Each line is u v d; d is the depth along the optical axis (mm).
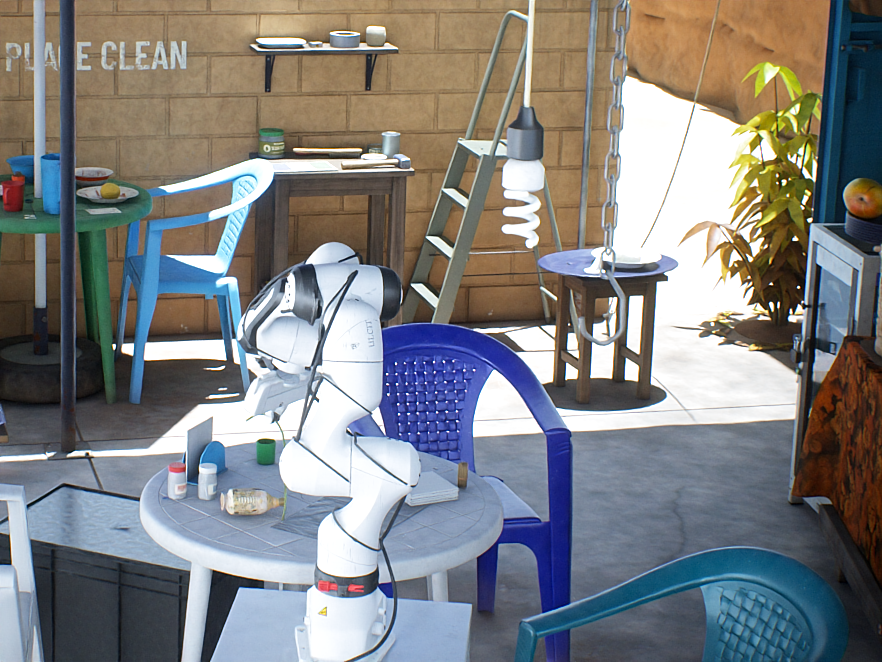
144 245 7571
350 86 8398
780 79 12914
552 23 8527
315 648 3881
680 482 6968
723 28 13795
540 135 2500
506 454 7194
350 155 8263
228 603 5249
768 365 8275
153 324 8445
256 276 8382
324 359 3909
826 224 6590
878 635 5469
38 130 7563
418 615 4101
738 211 8837
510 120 8585
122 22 8134
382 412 5680
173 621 5093
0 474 6891
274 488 4790
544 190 8270
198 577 4702
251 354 4536
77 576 5166
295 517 4614
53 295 8325
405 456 3883
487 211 8653
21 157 7928
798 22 12772
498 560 6282
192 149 8314
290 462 3880
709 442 7365
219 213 7529
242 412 7563
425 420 5715
